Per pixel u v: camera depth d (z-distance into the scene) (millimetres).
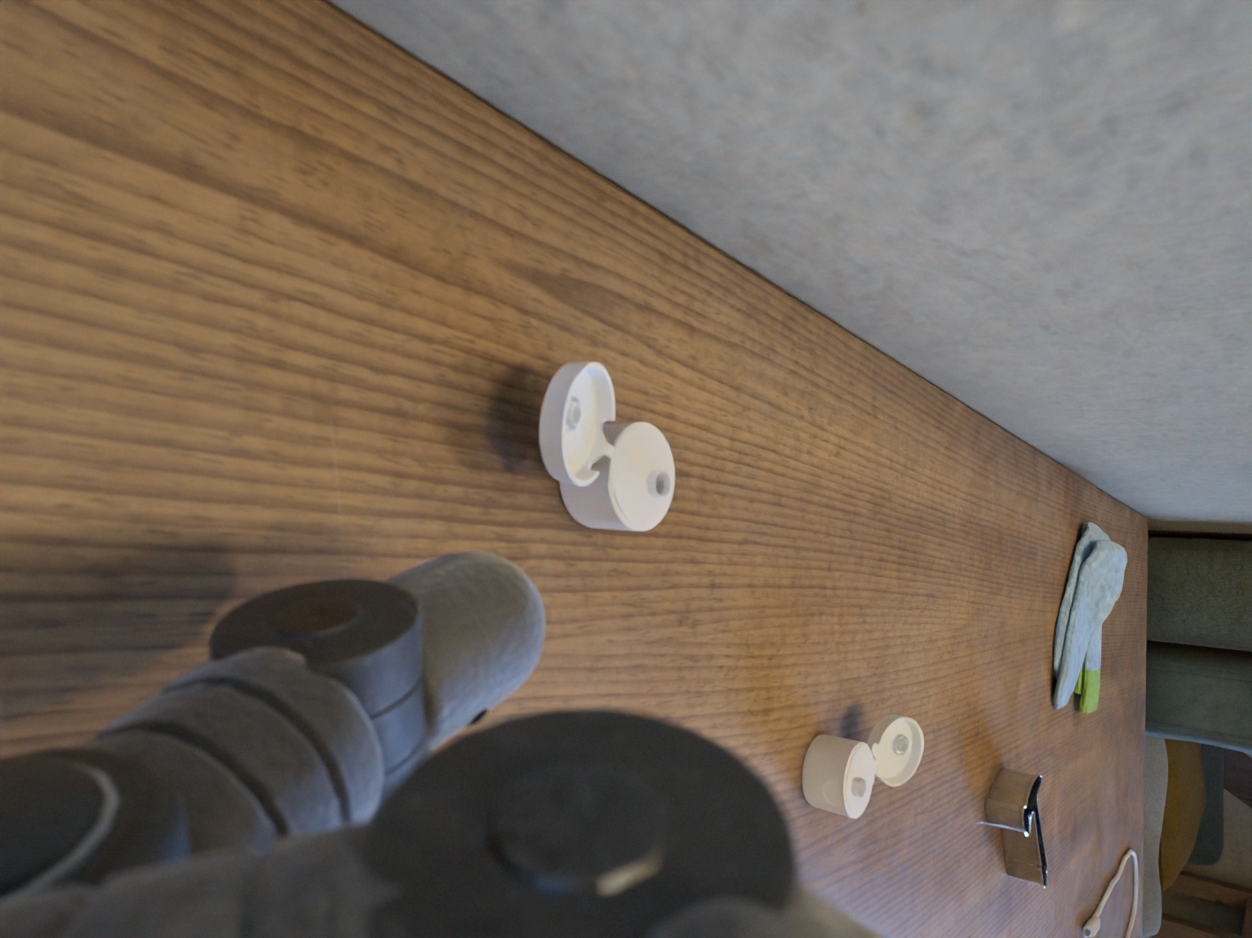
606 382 194
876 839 374
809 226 250
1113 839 862
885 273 283
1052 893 645
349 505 165
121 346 133
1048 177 209
